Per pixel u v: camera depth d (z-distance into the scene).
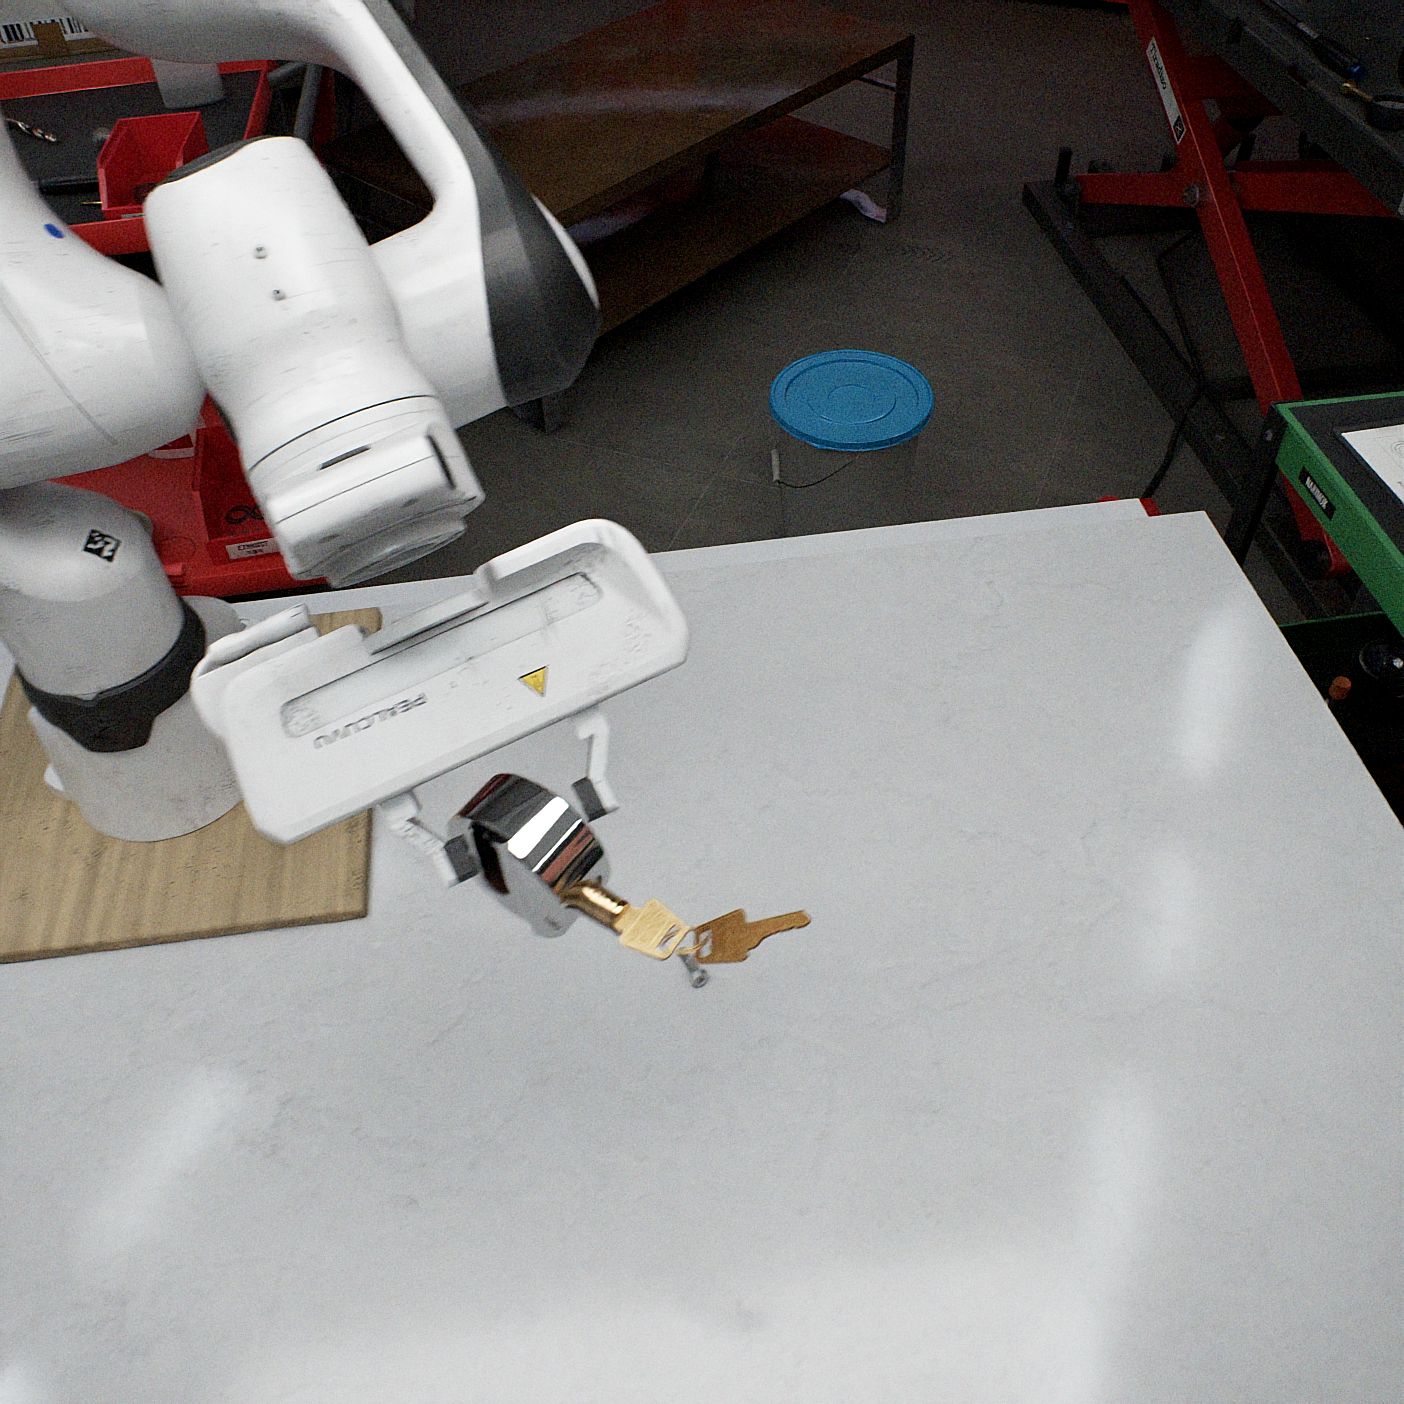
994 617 1.043
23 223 0.660
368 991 0.827
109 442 0.693
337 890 0.867
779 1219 0.719
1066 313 2.796
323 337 0.496
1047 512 1.136
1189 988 0.808
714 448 2.499
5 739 0.971
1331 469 1.039
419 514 0.508
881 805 0.917
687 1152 0.747
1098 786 0.921
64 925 0.854
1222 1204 0.714
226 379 0.503
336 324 0.498
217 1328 0.686
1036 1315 0.678
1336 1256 0.692
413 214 3.216
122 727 0.827
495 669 0.531
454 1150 0.752
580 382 2.671
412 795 0.541
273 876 0.876
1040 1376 0.657
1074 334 2.737
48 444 0.679
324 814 0.523
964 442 2.486
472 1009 0.816
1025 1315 0.678
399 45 0.576
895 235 3.056
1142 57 3.768
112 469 2.126
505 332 0.580
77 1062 0.798
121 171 1.540
